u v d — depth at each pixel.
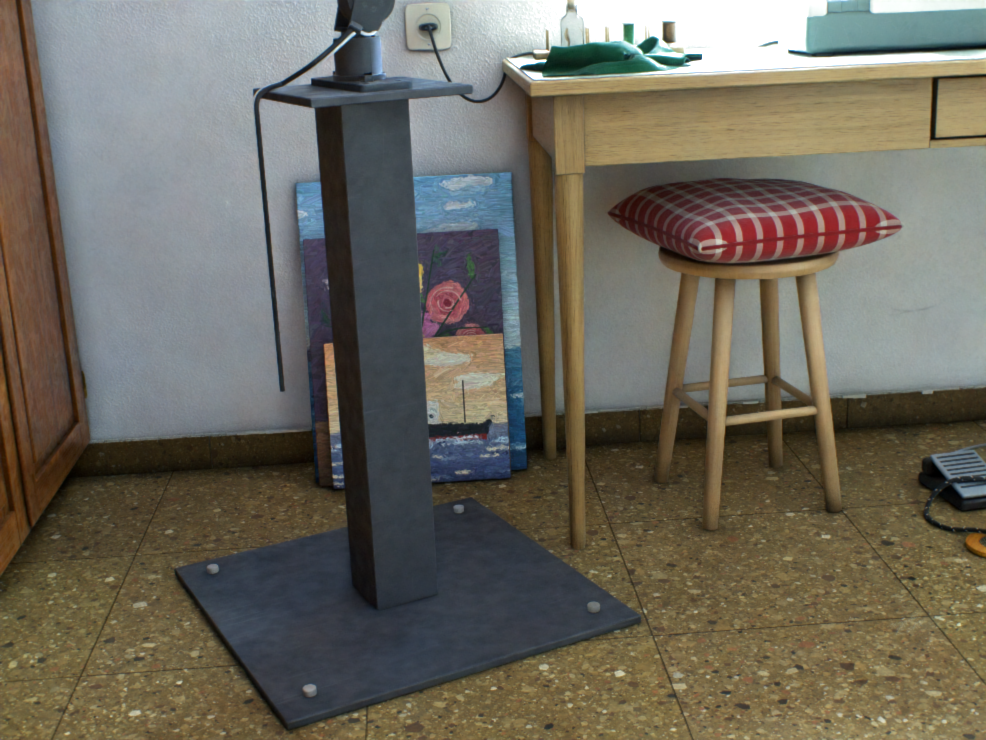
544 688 1.749
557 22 2.406
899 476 2.405
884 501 2.298
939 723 1.630
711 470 2.191
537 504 2.352
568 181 1.979
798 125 1.985
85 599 2.063
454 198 2.458
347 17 1.790
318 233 2.449
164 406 2.560
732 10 2.421
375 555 1.931
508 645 1.839
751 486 2.390
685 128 1.975
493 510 2.334
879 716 1.651
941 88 1.982
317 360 2.450
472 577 2.051
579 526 2.148
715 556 2.115
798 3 2.093
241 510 2.383
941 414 2.662
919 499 2.300
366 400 1.865
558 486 2.429
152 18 2.357
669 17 2.417
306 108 2.419
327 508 2.375
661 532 2.213
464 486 2.449
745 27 2.431
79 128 2.402
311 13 2.373
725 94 1.965
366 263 1.816
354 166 1.775
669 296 2.566
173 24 2.362
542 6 2.396
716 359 2.160
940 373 2.649
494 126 2.451
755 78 1.916
